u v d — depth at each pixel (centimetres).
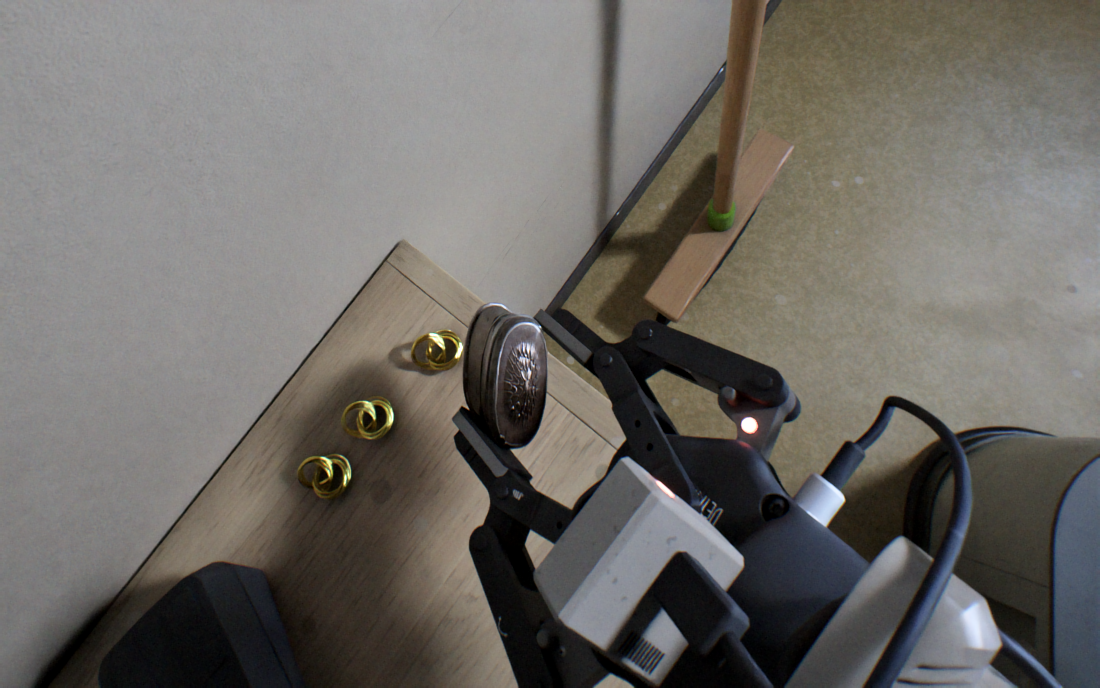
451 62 36.3
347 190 34.8
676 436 23.7
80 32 18.8
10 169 19.4
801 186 99.0
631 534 14.6
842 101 102.6
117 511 33.7
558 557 15.4
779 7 111.0
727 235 89.8
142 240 25.0
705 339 93.8
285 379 40.8
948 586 13.3
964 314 88.3
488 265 61.2
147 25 20.4
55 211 21.3
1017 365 85.0
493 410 27.8
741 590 17.9
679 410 91.1
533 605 23.7
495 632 33.4
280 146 28.5
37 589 31.8
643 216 102.4
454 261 53.4
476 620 33.8
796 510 20.2
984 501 67.0
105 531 33.8
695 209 101.1
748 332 93.0
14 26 17.3
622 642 14.9
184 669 29.9
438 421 37.9
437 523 35.8
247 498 38.5
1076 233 89.2
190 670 29.8
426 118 37.4
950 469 77.2
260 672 30.0
